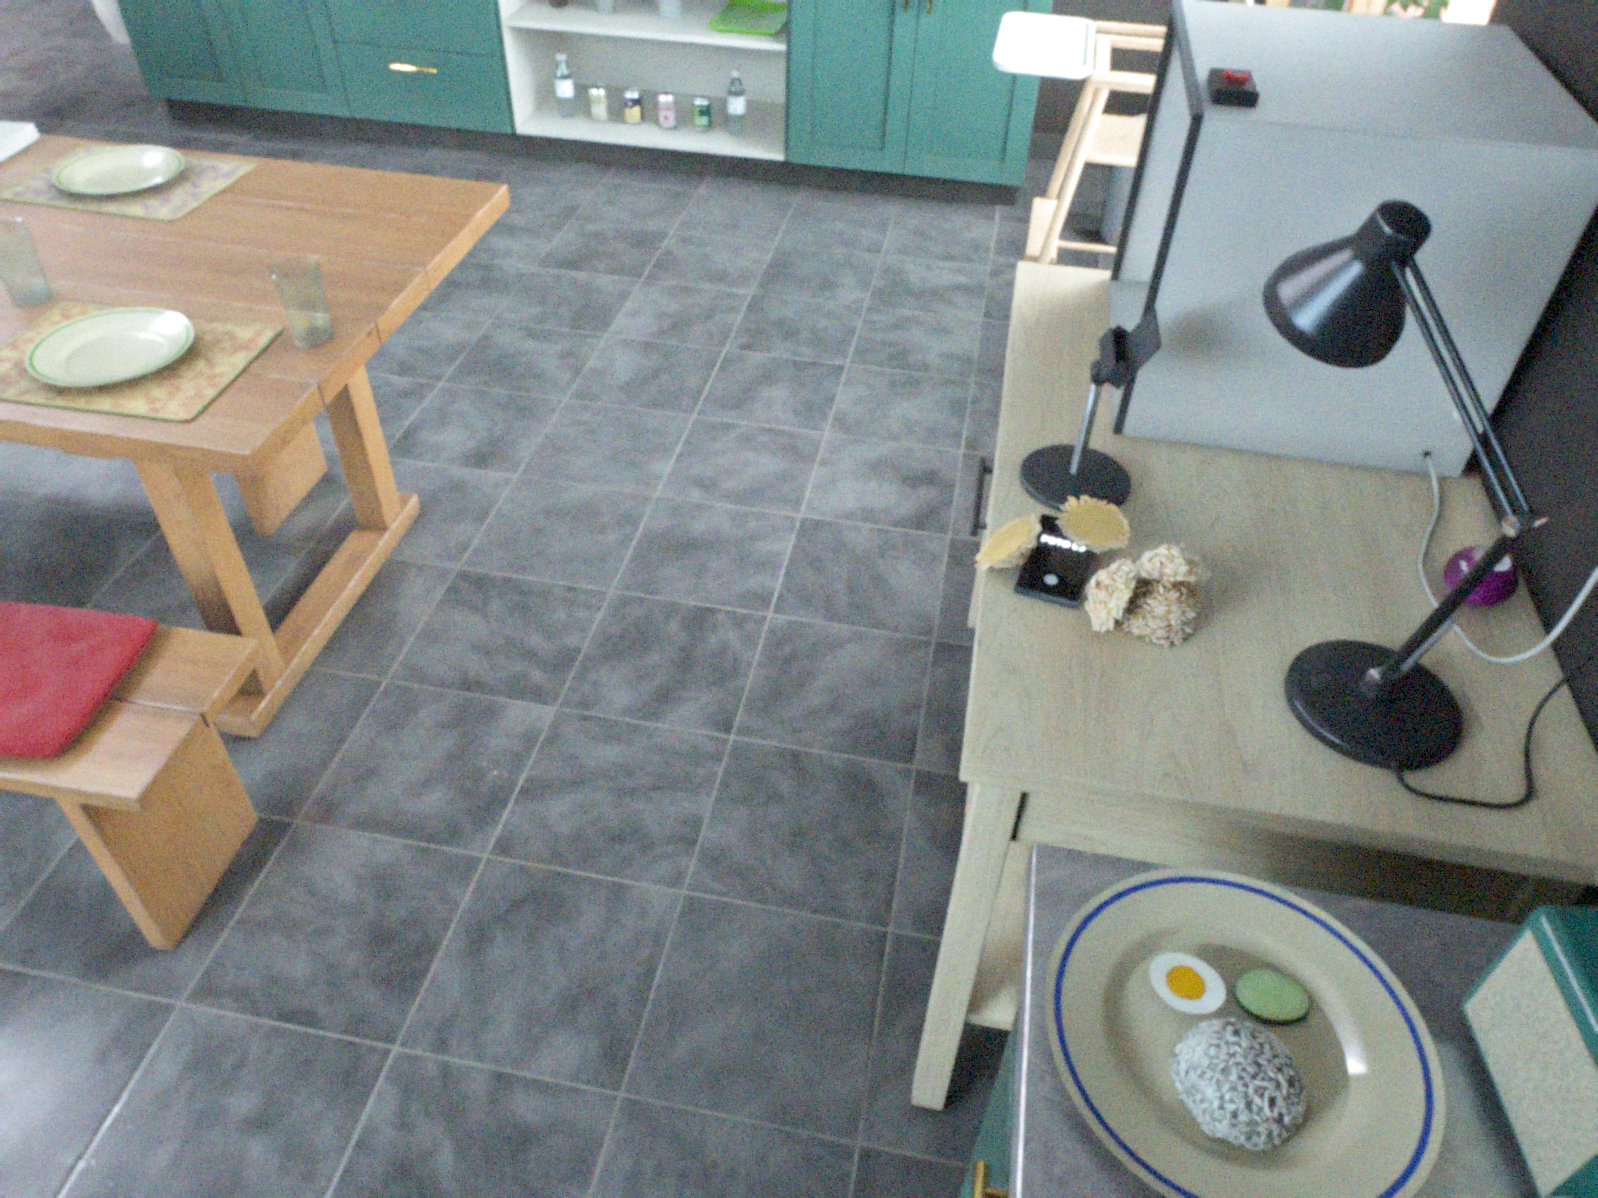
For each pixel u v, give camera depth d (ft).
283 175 7.090
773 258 11.875
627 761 6.882
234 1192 5.029
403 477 8.913
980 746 3.691
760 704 7.254
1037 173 13.736
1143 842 3.884
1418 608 4.246
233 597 6.502
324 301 5.930
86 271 6.098
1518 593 4.325
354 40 12.930
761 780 6.804
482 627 7.701
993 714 3.795
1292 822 3.537
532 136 13.521
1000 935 5.113
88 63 15.654
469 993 5.751
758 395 9.927
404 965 5.854
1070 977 2.740
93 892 6.118
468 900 6.145
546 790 6.705
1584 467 4.094
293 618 7.479
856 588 8.098
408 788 6.687
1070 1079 2.548
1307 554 4.463
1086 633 4.096
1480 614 4.231
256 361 5.479
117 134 13.835
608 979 5.828
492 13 12.447
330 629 7.563
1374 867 3.748
